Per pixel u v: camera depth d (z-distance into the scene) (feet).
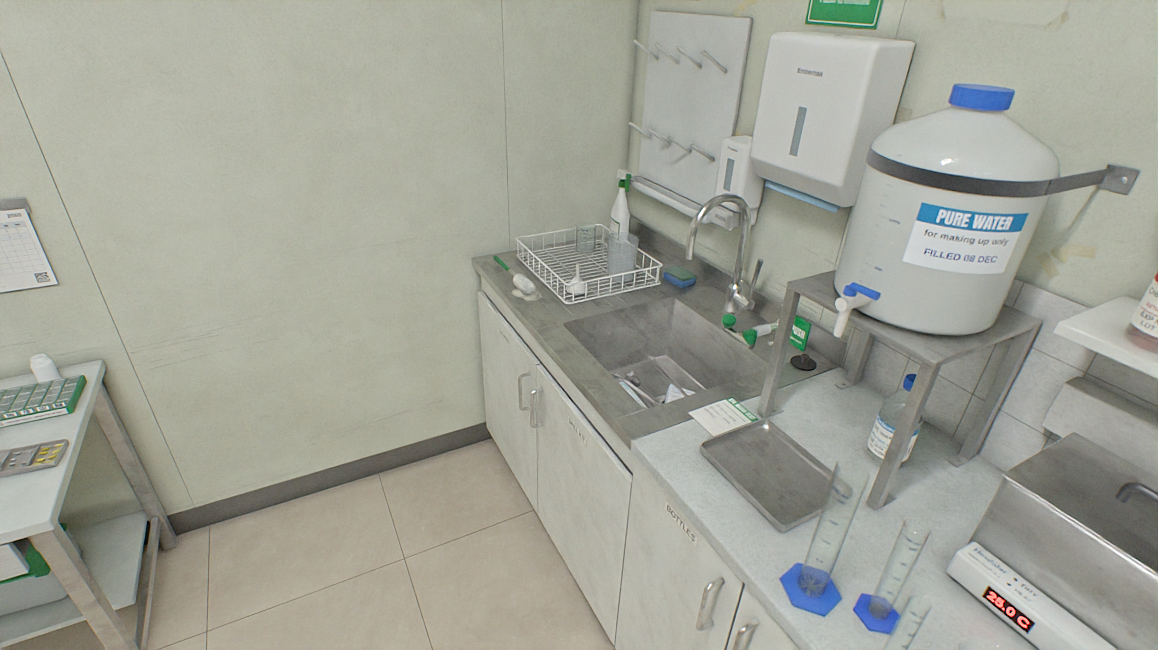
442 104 5.798
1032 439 3.595
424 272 6.549
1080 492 2.743
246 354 6.020
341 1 4.995
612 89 6.600
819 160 4.120
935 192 2.837
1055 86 3.123
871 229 3.175
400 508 7.037
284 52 4.971
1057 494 2.729
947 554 3.205
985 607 2.921
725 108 5.369
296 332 6.167
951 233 2.871
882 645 2.738
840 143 3.936
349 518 6.879
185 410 5.983
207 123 4.943
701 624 3.498
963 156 2.746
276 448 6.683
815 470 3.754
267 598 5.937
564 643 5.626
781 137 4.382
